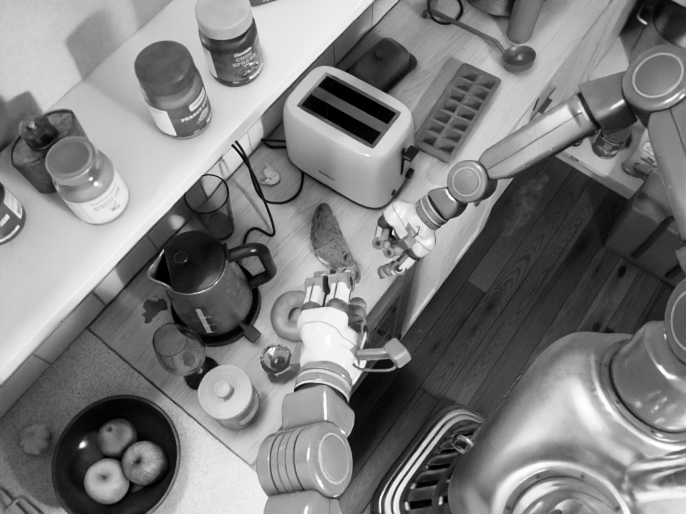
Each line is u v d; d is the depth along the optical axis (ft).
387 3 5.071
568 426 2.739
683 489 2.206
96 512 3.535
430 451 5.860
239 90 2.848
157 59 2.458
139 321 4.102
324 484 1.801
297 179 4.523
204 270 3.446
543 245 7.580
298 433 1.883
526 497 2.492
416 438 6.250
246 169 4.563
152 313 4.121
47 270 2.498
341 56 4.932
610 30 6.003
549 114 2.995
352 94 4.107
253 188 4.497
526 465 2.647
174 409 3.867
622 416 2.669
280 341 4.036
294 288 4.182
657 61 2.676
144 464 3.490
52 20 2.574
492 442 2.820
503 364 6.994
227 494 3.662
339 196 4.461
